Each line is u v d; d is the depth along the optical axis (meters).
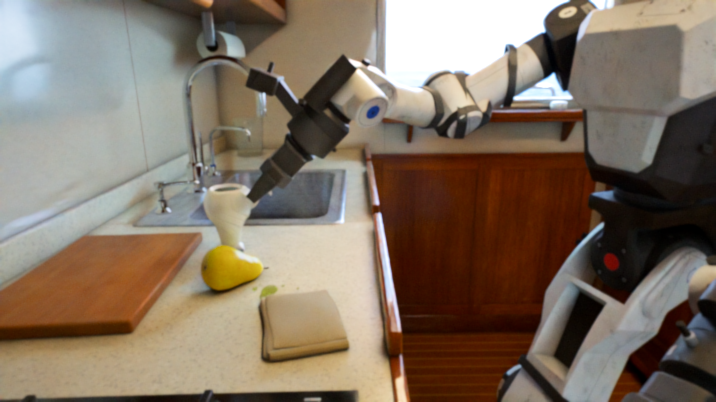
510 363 1.921
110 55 1.040
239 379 0.483
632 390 1.765
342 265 0.762
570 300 0.845
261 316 0.605
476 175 1.942
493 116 1.776
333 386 0.471
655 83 0.640
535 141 1.913
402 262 2.046
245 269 0.674
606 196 0.801
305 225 0.959
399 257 2.039
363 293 0.666
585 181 1.953
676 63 0.609
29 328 0.555
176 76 1.416
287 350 0.512
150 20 1.244
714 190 0.701
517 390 0.843
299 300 0.617
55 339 0.559
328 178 1.458
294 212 1.486
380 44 1.791
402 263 2.047
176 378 0.486
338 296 0.657
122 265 0.720
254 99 1.843
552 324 0.845
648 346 1.712
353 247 0.839
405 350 2.009
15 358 0.523
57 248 0.828
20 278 0.678
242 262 0.671
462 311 2.114
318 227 0.947
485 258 2.048
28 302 0.608
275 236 0.897
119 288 0.644
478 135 1.901
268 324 0.568
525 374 0.845
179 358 0.519
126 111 1.107
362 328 0.576
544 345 0.852
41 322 0.560
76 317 0.570
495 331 2.142
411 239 2.016
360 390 0.465
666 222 0.719
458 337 2.106
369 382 0.477
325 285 0.691
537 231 2.017
